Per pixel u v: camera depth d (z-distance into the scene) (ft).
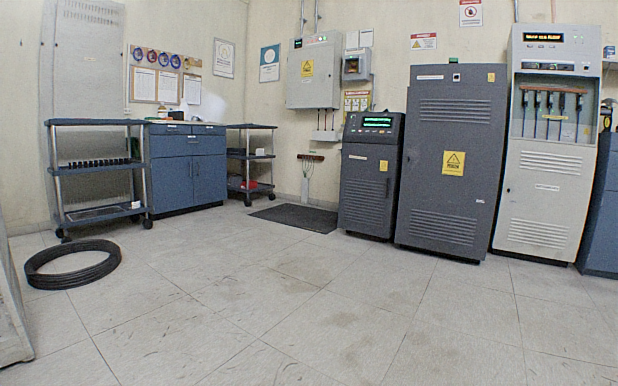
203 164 7.967
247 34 10.351
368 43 7.709
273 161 9.797
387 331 3.166
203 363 2.502
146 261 4.643
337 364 2.626
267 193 10.804
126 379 2.106
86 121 4.710
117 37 6.196
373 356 2.740
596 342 2.436
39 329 2.425
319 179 9.385
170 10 7.478
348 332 3.157
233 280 4.290
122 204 6.504
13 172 4.742
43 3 4.524
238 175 9.863
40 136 5.186
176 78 8.175
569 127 4.412
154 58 7.309
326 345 2.920
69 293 3.274
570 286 3.863
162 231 6.255
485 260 5.190
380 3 7.283
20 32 4.286
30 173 5.089
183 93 8.470
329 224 7.444
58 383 1.826
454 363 2.548
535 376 2.172
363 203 6.101
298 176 9.867
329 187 9.207
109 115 6.266
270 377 2.413
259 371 2.481
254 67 10.358
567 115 4.400
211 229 6.646
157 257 4.856
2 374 1.669
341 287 4.238
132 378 2.135
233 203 9.384
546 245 4.678
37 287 3.188
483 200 4.598
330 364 2.626
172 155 7.047
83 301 3.167
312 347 2.881
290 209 8.840
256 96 10.490
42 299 2.984
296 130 9.639
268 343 2.910
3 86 4.259
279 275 4.557
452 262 5.148
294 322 3.326
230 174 9.924
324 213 8.516
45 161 5.144
